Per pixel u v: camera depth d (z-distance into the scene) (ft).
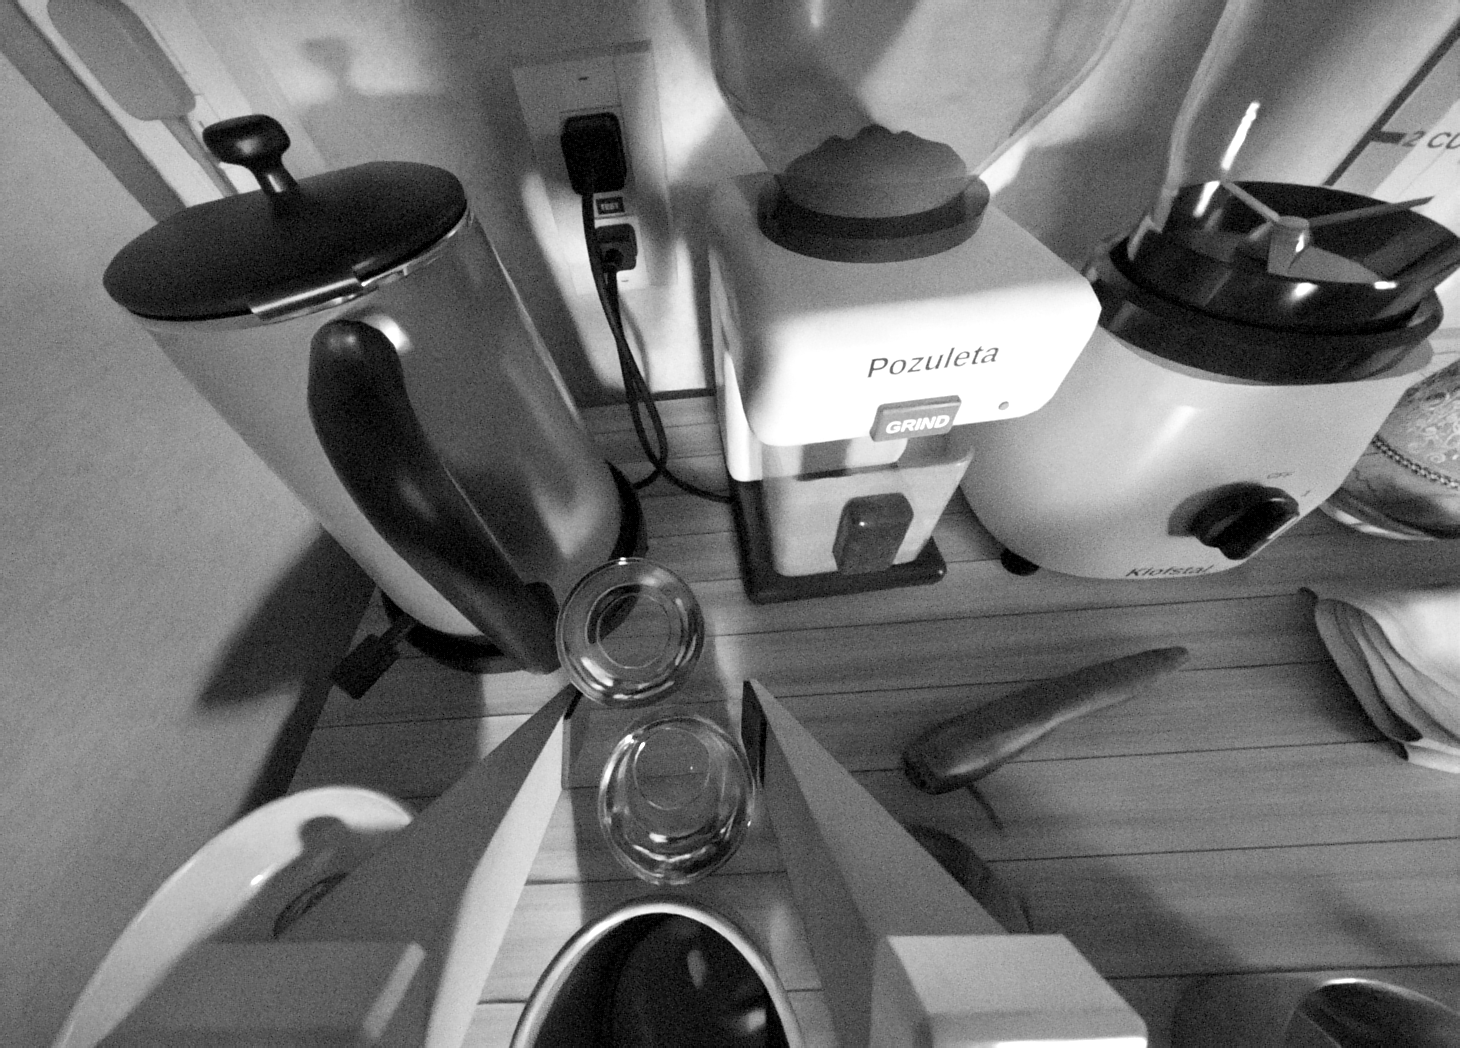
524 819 0.311
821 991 0.632
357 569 1.344
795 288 0.531
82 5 0.684
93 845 0.754
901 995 0.170
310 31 0.833
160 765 0.849
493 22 0.833
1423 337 0.593
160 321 0.450
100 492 0.797
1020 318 0.493
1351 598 0.814
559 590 0.869
